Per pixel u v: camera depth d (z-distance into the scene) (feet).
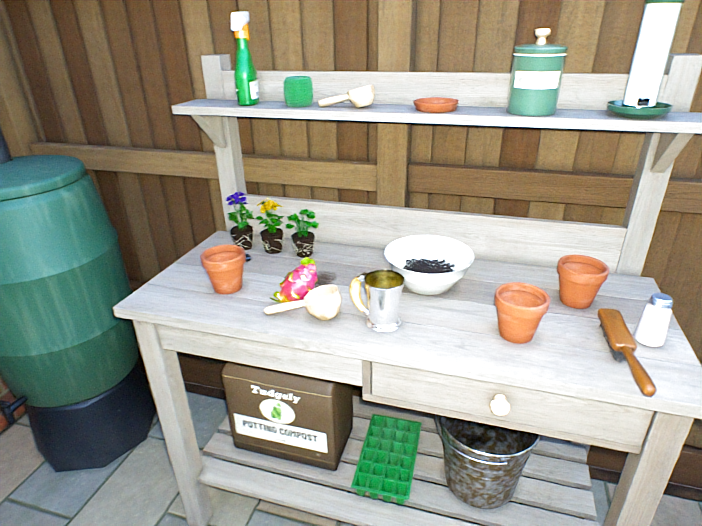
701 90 3.869
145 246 6.369
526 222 4.227
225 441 5.269
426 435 5.292
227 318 3.673
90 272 4.963
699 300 4.625
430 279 3.676
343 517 4.442
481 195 4.613
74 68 5.480
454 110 3.747
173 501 5.444
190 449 4.664
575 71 4.061
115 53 5.252
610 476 5.616
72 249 4.766
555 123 3.422
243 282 4.177
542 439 5.212
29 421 5.933
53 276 4.666
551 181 4.370
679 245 4.452
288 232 4.995
